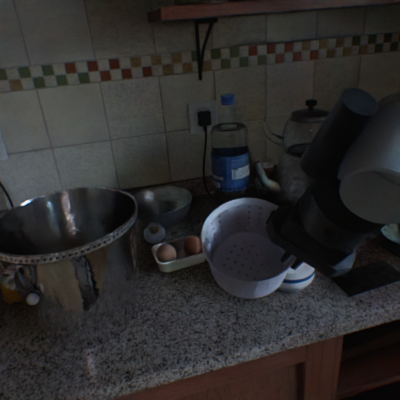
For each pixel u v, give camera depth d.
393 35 1.072
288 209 0.500
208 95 1.003
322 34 1.016
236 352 0.572
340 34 1.030
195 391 0.627
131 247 0.578
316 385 0.709
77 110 0.931
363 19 1.029
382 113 0.337
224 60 0.975
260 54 0.994
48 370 0.563
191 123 1.013
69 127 0.943
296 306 0.651
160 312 0.661
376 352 0.872
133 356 0.576
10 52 0.843
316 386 0.711
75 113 0.933
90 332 0.575
